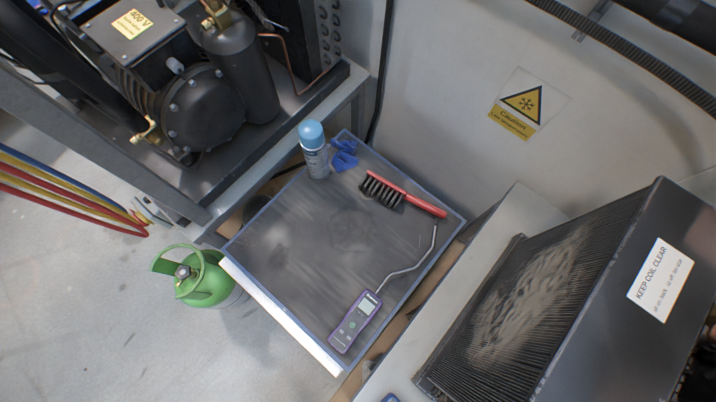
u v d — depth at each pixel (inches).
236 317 60.74
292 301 34.05
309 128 30.30
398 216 37.42
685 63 20.55
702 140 23.10
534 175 37.26
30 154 71.16
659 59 21.30
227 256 35.66
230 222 57.32
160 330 59.73
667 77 19.47
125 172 21.85
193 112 27.05
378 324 33.45
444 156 46.86
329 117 39.85
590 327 15.10
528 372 16.05
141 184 23.63
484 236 35.19
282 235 36.40
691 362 22.53
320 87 38.00
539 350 16.82
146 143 35.09
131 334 59.41
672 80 19.39
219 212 34.49
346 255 35.78
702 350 22.24
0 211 66.71
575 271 19.27
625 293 15.65
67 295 61.47
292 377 57.58
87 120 35.90
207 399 56.18
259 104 31.80
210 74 27.13
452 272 33.82
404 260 35.72
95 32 23.57
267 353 58.80
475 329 27.07
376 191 37.91
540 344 17.09
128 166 21.73
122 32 23.60
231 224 57.21
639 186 29.21
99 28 23.70
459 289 33.26
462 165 45.49
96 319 60.15
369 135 55.79
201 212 31.97
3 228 65.53
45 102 15.62
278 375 57.64
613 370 14.50
